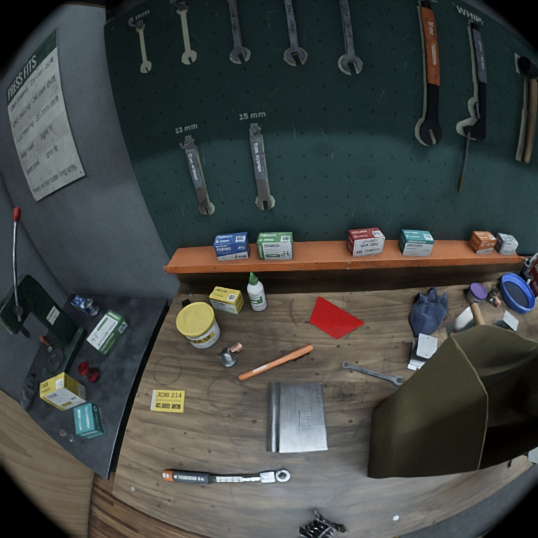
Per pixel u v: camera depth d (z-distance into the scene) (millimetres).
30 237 673
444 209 480
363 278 657
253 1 214
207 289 699
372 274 644
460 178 400
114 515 494
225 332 572
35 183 480
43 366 554
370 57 281
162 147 435
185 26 244
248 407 419
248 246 566
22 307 415
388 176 450
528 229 450
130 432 358
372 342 503
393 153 412
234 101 370
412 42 232
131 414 394
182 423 390
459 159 384
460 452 103
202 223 574
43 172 457
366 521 198
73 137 404
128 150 433
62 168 460
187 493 266
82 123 381
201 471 308
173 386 459
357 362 471
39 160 423
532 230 447
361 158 432
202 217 561
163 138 420
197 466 316
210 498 262
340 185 480
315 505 246
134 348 653
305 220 549
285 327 569
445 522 362
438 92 284
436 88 279
